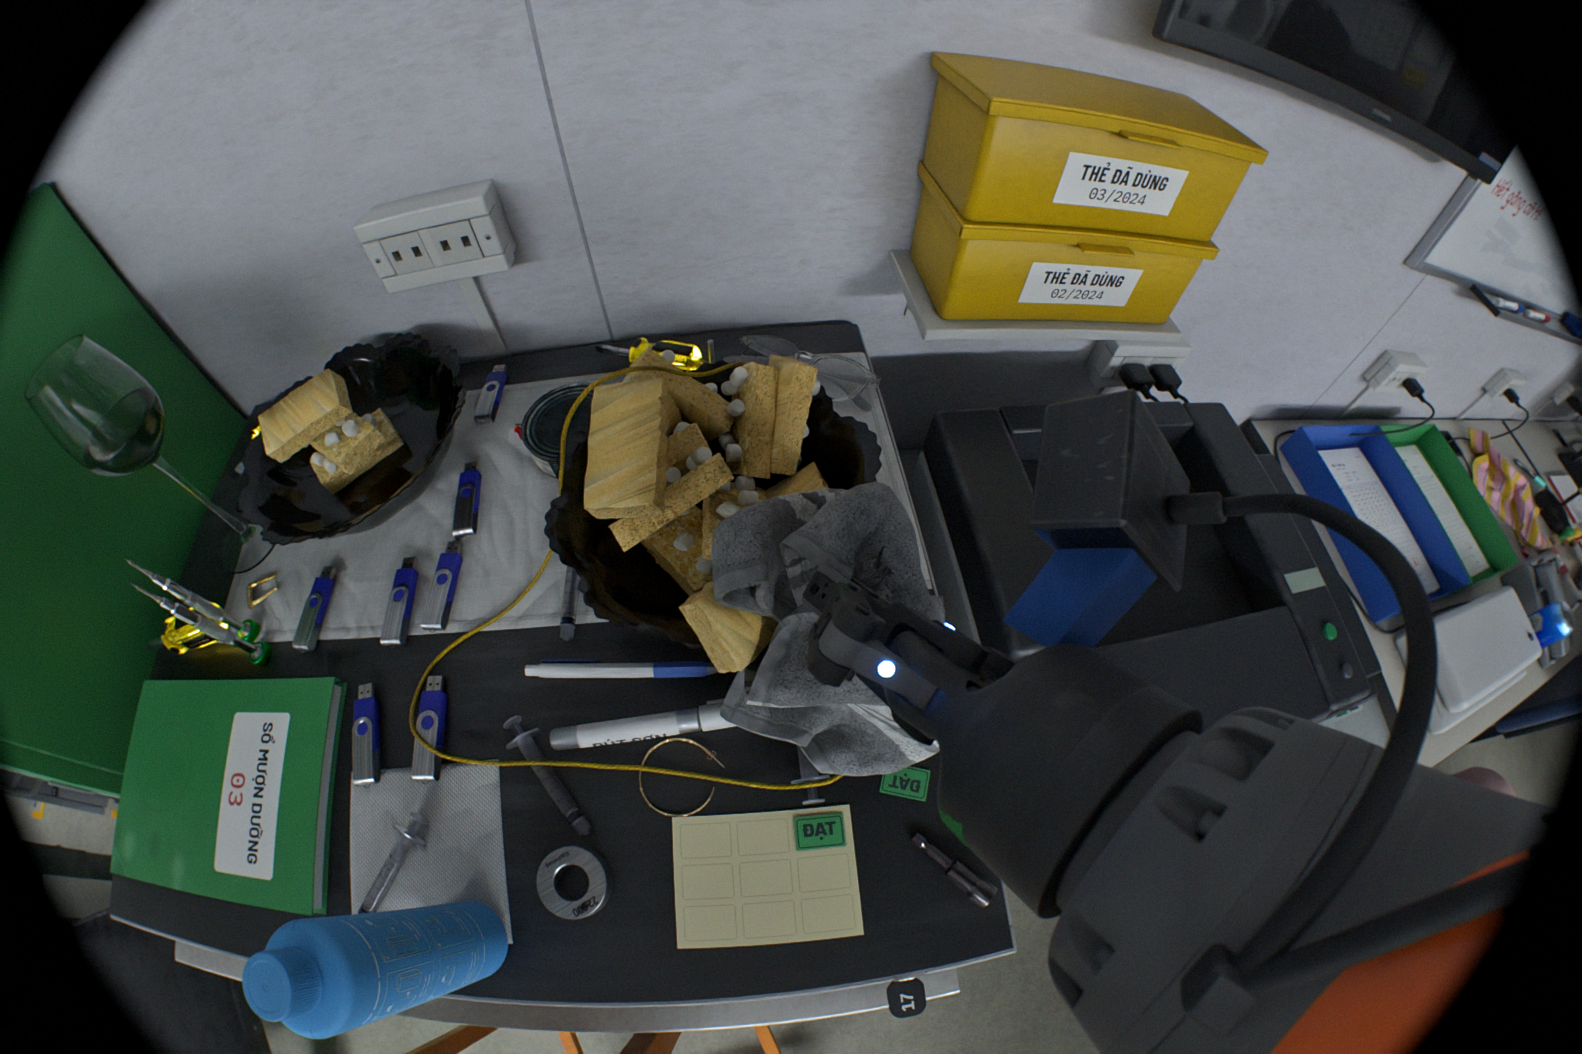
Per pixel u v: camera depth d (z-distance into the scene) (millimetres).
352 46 261
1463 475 681
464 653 367
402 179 360
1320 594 406
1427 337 616
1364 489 703
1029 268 393
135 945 664
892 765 313
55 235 241
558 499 363
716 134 382
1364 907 56
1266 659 377
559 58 311
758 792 326
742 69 340
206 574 389
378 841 294
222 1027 626
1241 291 551
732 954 275
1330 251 488
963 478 465
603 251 459
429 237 376
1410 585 77
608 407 321
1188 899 79
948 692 156
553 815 313
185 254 342
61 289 258
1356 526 101
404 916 204
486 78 311
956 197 357
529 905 283
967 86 296
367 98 297
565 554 341
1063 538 162
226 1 198
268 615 372
